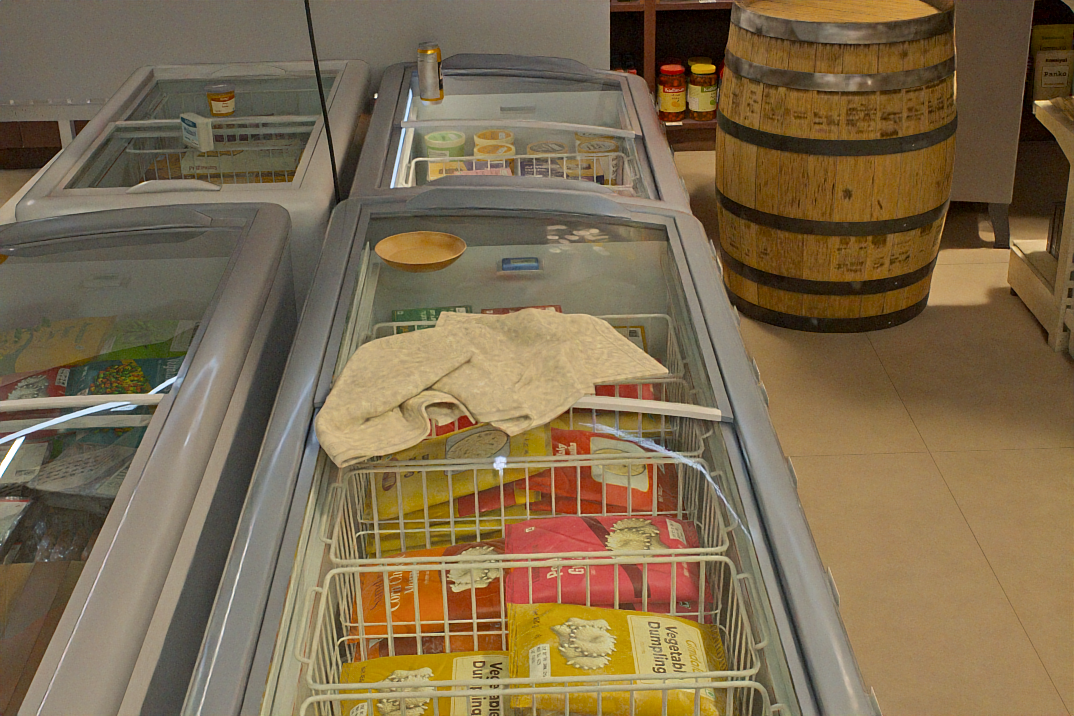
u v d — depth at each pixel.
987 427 3.723
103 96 3.894
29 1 3.794
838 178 4.019
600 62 3.823
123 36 3.826
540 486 2.116
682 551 1.843
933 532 3.290
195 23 3.807
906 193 4.067
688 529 2.056
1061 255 4.031
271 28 3.808
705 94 5.727
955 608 3.029
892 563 3.183
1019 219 5.058
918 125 4.008
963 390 3.911
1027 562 3.173
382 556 2.168
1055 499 3.403
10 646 1.869
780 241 4.161
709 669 1.749
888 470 3.542
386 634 1.919
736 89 4.136
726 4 5.575
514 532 2.047
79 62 3.858
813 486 3.483
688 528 2.059
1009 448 3.624
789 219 4.111
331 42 3.819
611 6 5.569
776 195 4.106
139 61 3.853
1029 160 5.630
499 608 1.913
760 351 4.158
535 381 2.025
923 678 2.826
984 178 4.748
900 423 3.754
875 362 4.076
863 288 4.175
